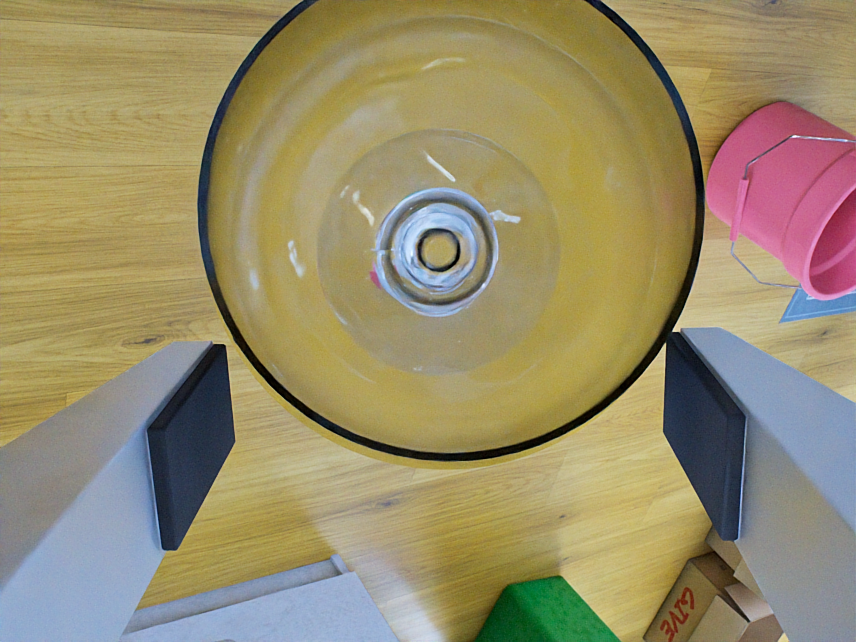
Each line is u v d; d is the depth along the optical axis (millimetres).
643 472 2605
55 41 1176
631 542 2815
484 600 2554
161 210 1385
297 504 1923
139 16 1212
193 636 1798
